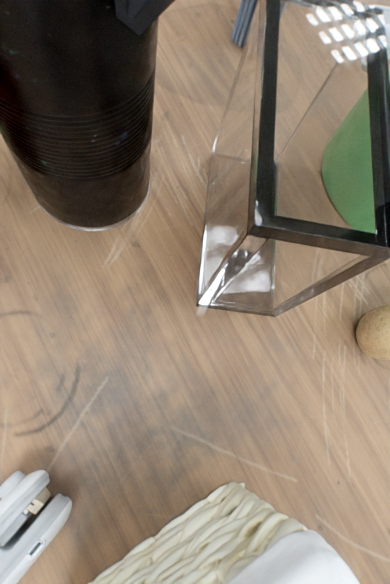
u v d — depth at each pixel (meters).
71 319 0.260
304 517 0.257
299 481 0.263
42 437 0.237
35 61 0.135
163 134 0.319
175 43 0.350
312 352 0.292
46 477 0.215
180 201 0.304
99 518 0.231
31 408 0.240
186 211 0.303
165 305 0.278
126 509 0.236
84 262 0.273
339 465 0.272
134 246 0.285
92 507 0.232
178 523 0.232
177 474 0.247
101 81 0.151
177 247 0.293
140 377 0.259
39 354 0.250
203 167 0.318
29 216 0.274
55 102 0.154
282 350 0.287
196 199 0.308
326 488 0.266
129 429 0.249
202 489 0.248
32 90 0.148
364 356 0.301
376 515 0.268
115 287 0.273
